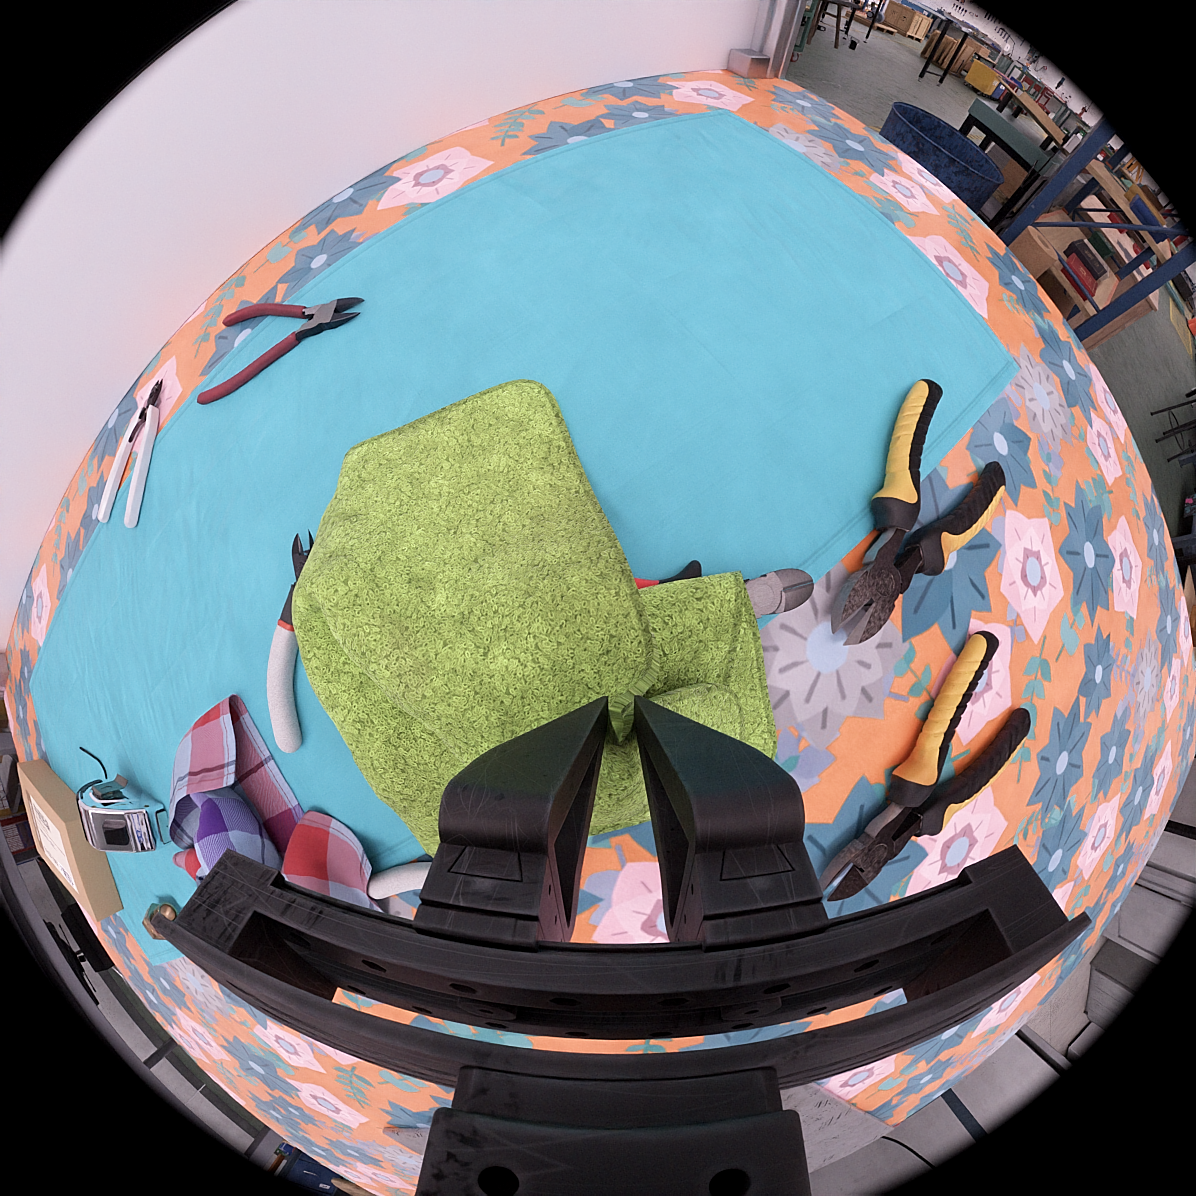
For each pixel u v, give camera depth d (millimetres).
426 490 204
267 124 142
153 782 192
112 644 205
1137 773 172
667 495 209
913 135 609
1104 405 218
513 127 256
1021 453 211
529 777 73
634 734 133
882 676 197
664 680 179
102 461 228
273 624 205
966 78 1609
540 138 251
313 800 193
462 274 229
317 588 158
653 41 220
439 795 178
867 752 193
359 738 166
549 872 62
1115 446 212
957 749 190
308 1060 159
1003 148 640
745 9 181
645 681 152
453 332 223
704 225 232
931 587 202
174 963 167
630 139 248
